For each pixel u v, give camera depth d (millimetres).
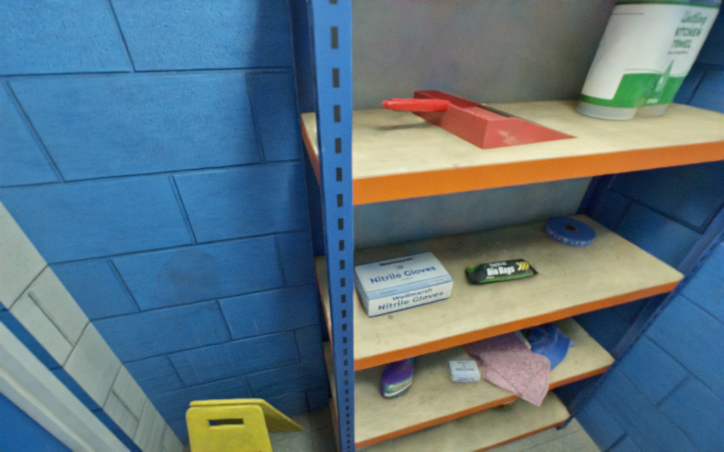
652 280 836
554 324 1144
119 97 584
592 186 1062
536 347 1084
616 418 1200
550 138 534
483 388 998
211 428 868
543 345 1087
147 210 716
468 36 686
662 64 609
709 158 578
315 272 900
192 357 1019
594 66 656
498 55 727
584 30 748
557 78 801
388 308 722
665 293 907
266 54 609
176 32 554
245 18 568
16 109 554
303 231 861
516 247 954
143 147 642
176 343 967
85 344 810
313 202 813
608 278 841
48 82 545
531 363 1019
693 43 611
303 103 673
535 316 735
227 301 927
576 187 1048
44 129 581
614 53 612
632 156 520
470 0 647
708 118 690
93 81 561
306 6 578
